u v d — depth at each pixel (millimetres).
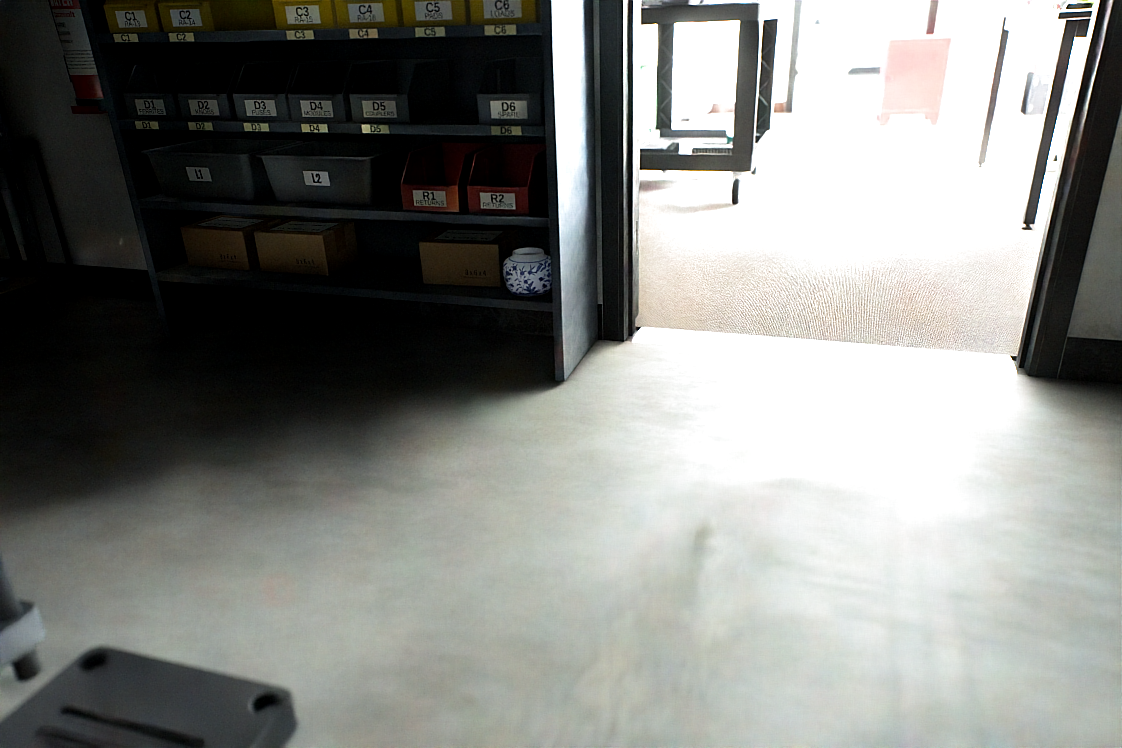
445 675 1107
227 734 963
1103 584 1242
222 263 2277
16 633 1087
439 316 2378
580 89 1888
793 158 4905
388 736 1017
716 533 1388
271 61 2188
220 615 1237
